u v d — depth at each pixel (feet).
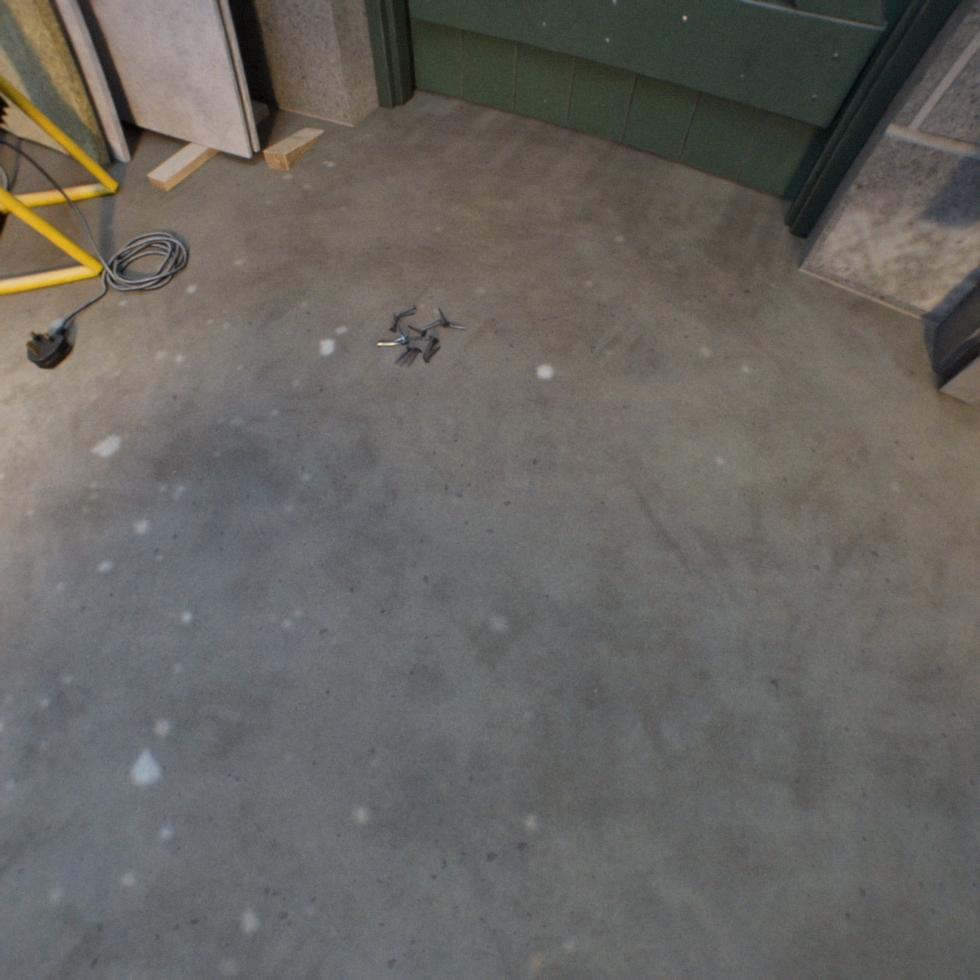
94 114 2.874
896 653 1.834
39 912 1.467
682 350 2.409
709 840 1.583
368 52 2.972
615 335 2.436
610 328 2.454
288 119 3.223
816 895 1.514
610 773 1.673
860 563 1.983
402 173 2.953
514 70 2.990
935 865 1.549
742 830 1.594
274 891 1.505
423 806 1.624
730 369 2.370
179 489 2.078
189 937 1.447
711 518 2.057
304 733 1.710
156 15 2.507
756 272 2.654
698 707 1.761
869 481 2.139
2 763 1.632
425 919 1.486
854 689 1.781
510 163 3.006
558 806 1.630
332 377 2.314
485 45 2.936
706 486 2.116
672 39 2.465
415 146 3.077
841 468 2.163
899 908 1.501
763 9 2.232
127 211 2.830
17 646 1.796
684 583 1.946
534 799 1.638
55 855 1.526
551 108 3.091
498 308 2.494
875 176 2.150
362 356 2.364
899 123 1.975
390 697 1.767
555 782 1.661
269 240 2.703
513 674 1.806
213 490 2.078
